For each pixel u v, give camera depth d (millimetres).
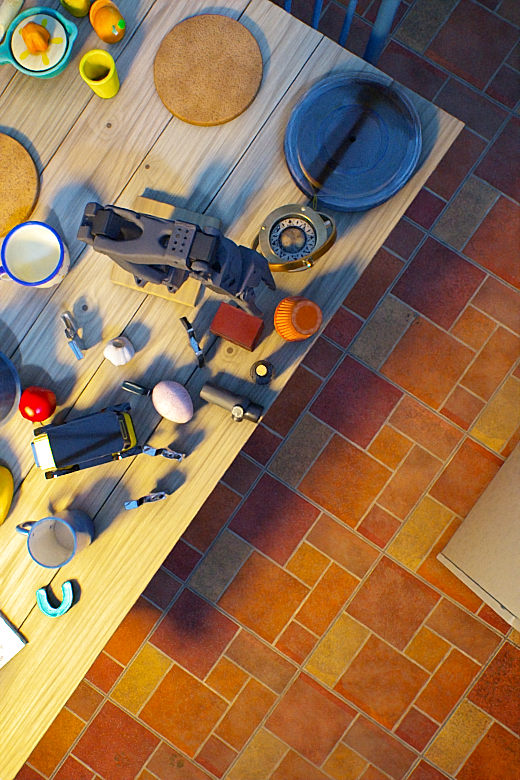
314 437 1634
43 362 914
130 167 906
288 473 1639
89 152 911
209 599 1653
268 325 887
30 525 874
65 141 914
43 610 892
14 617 914
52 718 907
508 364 1594
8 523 916
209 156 896
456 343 1606
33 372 915
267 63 890
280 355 885
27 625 912
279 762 1634
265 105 890
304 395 1637
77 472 908
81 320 910
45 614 889
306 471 1636
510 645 1587
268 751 1636
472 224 1605
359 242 877
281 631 1637
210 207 895
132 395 902
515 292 1595
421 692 1606
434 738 1603
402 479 1614
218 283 648
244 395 888
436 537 1605
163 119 902
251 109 892
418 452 1611
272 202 888
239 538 1649
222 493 1653
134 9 908
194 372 896
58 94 916
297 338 836
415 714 1605
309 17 1646
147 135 904
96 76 892
